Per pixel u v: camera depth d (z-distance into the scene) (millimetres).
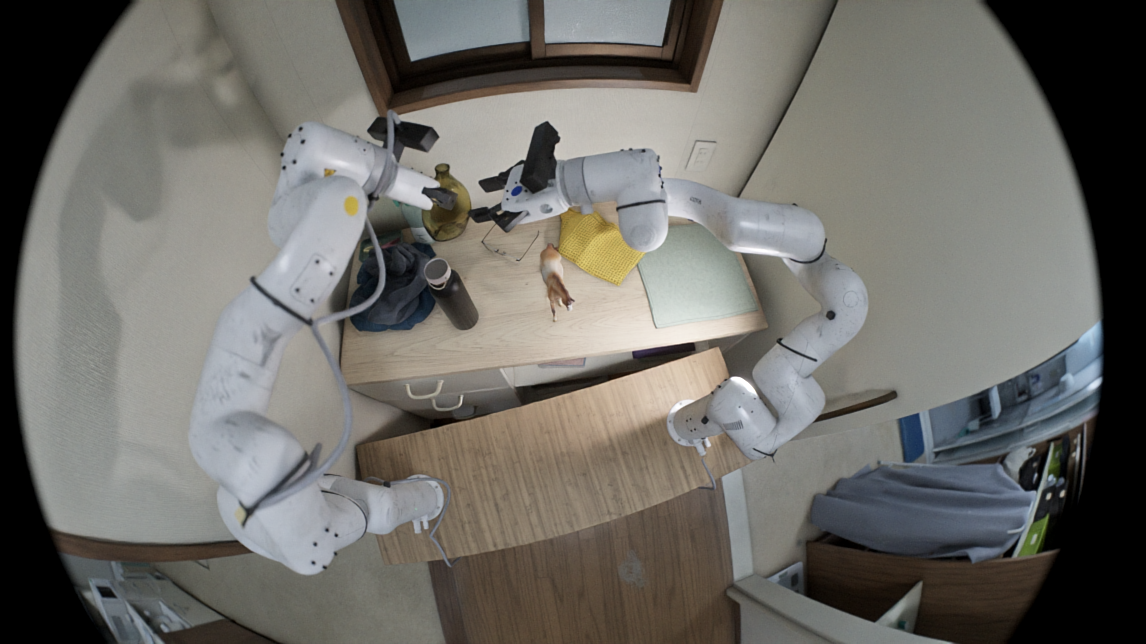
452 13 473
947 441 1351
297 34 325
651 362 1205
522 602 1267
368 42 428
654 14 500
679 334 853
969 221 234
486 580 1305
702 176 941
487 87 590
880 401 491
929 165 290
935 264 342
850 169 508
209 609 890
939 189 286
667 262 925
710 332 855
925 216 341
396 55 531
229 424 189
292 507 212
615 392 882
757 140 786
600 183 440
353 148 307
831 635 530
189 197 296
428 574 1302
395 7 416
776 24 418
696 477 800
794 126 639
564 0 467
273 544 214
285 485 207
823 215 644
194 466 287
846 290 388
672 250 940
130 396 181
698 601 1244
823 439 1508
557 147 799
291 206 258
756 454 546
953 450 1219
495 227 970
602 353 846
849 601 847
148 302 230
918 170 322
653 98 667
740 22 438
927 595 411
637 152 415
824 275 427
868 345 562
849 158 499
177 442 263
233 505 220
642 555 1349
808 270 481
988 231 194
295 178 268
